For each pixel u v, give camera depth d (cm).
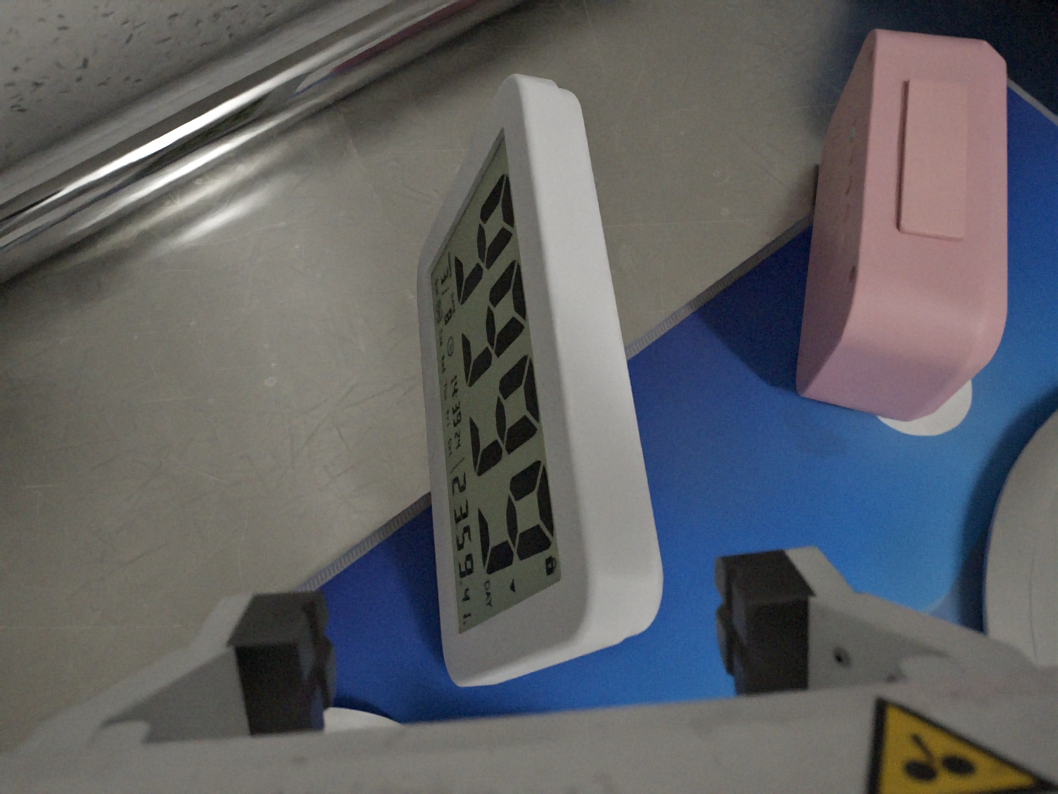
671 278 34.9
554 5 40.8
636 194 36.5
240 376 32.9
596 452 19.8
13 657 28.7
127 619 29.2
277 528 30.6
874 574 29.9
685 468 31.4
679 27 40.4
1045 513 30.6
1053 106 38.8
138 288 34.4
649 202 36.4
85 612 29.3
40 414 32.2
